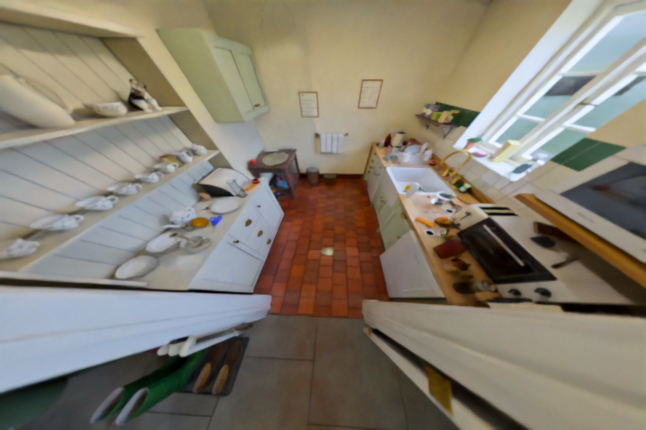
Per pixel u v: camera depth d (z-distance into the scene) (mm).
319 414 890
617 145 613
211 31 1316
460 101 1411
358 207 2313
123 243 789
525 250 578
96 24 546
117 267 771
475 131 1334
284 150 2307
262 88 1672
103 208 636
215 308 687
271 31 1347
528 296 559
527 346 218
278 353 1089
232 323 815
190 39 943
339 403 920
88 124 568
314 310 1295
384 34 1336
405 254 1061
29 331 262
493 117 1229
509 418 351
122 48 707
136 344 409
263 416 886
